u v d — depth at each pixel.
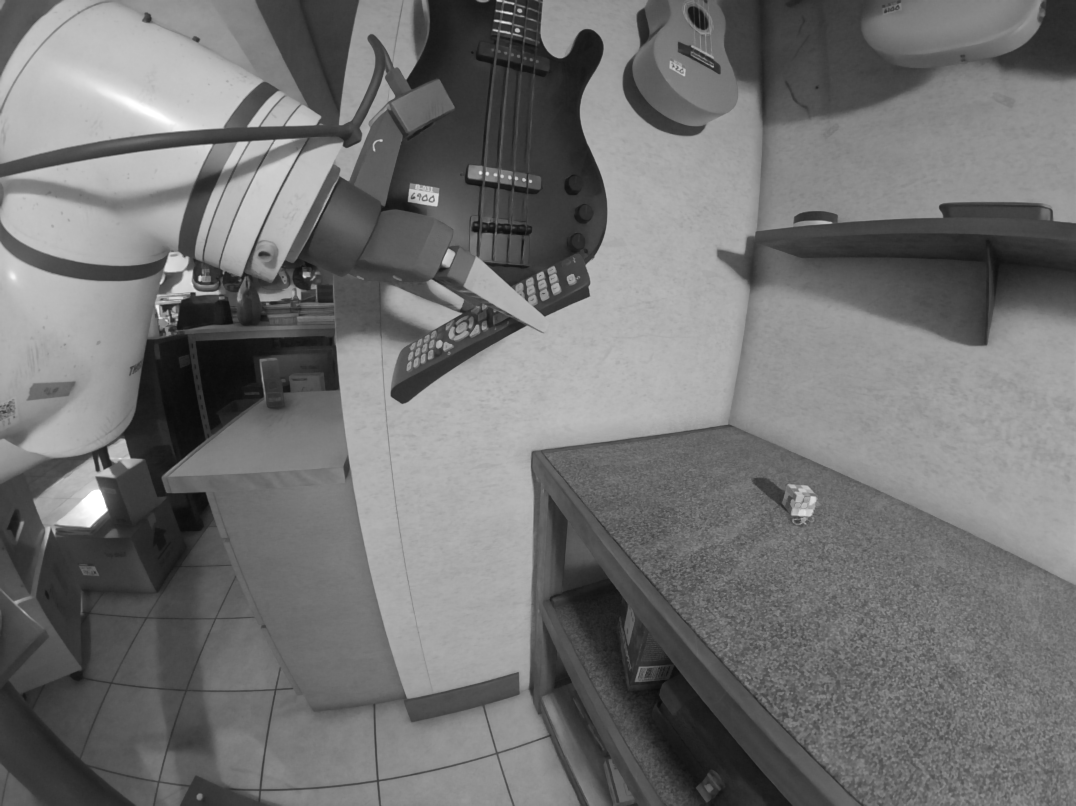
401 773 0.578
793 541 0.404
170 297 2.547
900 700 0.178
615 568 0.377
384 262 0.167
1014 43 0.162
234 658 0.736
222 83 0.090
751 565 0.363
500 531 0.678
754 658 0.246
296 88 1.514
